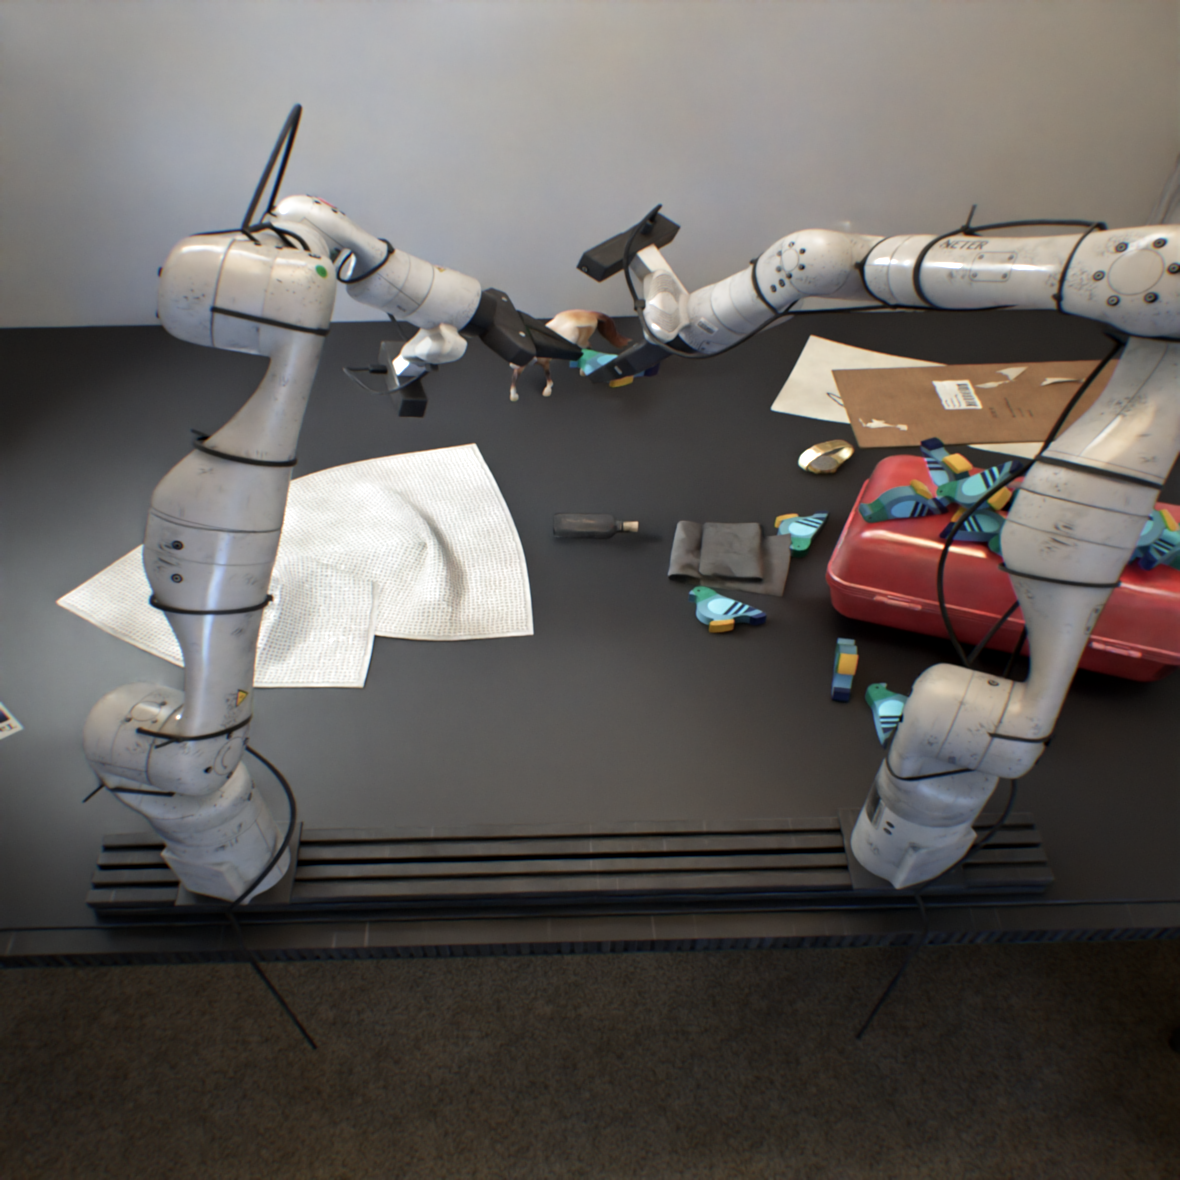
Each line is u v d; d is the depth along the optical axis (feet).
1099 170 5.778
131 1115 5.706
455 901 3.983
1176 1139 5.612
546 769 4.409
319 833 4.080
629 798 4.320
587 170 5.706
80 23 5.054
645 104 5.429
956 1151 5.578
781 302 3.722
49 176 5.658
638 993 6.119
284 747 4.483
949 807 3.446
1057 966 6.211
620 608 4.969
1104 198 5.912
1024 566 3.073
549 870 3.978
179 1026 6.008
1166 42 5.247
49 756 4.458
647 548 5.216
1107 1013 6.036
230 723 3.163
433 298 3.968
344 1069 5.855
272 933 3.968
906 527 4.482
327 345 6.283
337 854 4.023
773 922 3.989
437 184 5.749
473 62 5.242
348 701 4.634
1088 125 5.575
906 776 3.382
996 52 5.265
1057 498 3.006
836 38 5.194
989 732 3.136
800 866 3.989
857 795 4.325
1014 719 3.129
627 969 6.209
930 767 3.420
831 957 6.251
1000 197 5.891
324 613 4.928
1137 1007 6.057
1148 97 5.464
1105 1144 5.598
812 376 6.075
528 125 5.501
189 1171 5.530
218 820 3.448
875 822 3.725
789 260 3.599
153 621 4.916
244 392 6.004
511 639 4.852
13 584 5.079
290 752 4.467
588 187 5.784
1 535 5.288
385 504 5.364
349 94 5.352
